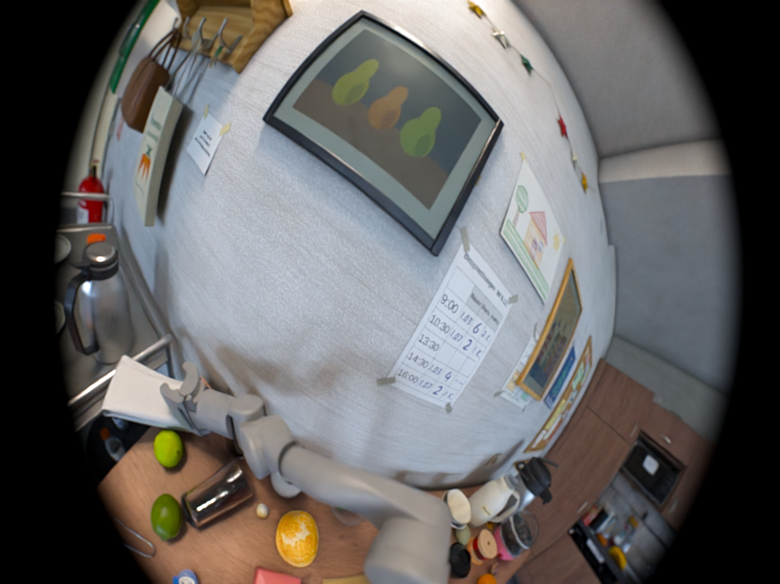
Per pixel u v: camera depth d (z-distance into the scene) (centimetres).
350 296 28.4
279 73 17.0
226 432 11.8
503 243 31.8
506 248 32.2
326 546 15.4
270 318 26.4
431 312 31.4
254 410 15.7
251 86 15.8
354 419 33.5
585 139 32.4
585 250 40.9
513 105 26.2
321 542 15.7
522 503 32.6
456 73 21.9
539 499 63.8
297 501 21.1
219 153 17.4
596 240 42.9
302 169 23.0
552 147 30.1
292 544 10.8
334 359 30.0
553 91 26.4
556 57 22.6
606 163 31.9
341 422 33.2
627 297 55.1
